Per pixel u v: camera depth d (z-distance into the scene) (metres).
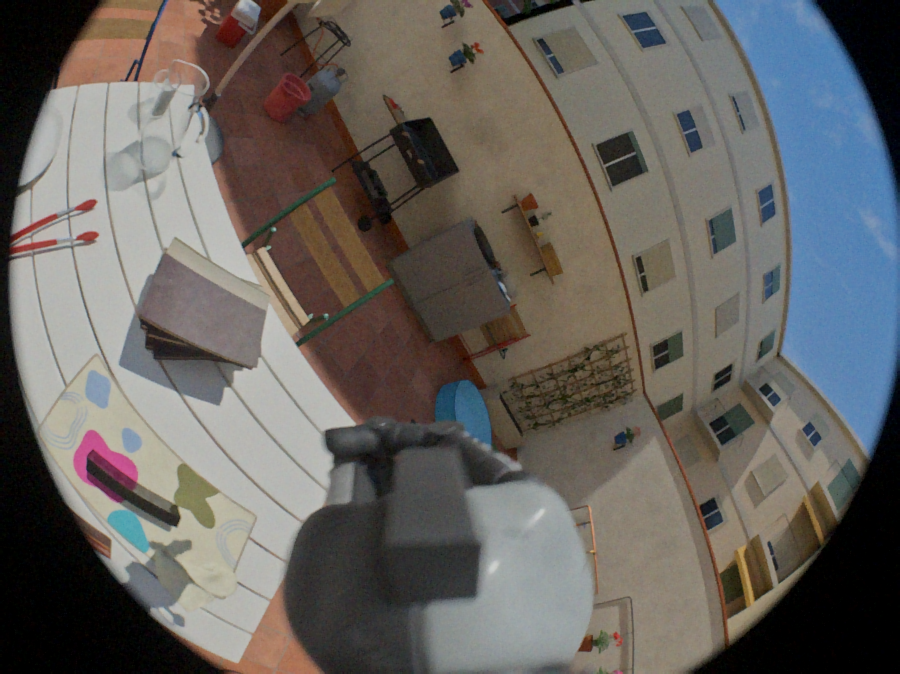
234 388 0.359
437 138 2.282
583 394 3.080
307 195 0.783
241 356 0.310
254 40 0.625
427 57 2.107
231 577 0.127
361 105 2.372
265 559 0.208
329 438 0.097
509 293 2.797
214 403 0.306
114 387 0.133
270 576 0.188
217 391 0.322
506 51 1.976
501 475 0.074
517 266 2.687
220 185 1.040
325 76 1.705
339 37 1.723
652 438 2.271
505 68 2.045
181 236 0.335
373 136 2.474
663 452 2.018
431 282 2.399
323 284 1.629
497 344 2.971
